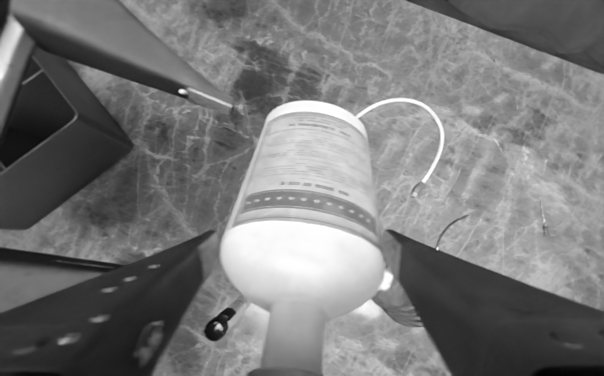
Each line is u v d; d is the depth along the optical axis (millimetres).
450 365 80
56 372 51
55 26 112
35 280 108
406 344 379
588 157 423
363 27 460
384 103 434
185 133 429
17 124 372
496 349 61
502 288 78
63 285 112
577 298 389
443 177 418
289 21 461
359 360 375
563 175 418
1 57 112
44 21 110
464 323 73
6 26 113
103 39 119
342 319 384
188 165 420
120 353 66
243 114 434
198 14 463
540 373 52
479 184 416
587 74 446
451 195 413
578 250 400
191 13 464
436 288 88
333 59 450
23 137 377
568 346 56
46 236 402
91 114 351
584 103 438
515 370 56
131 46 124
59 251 399
